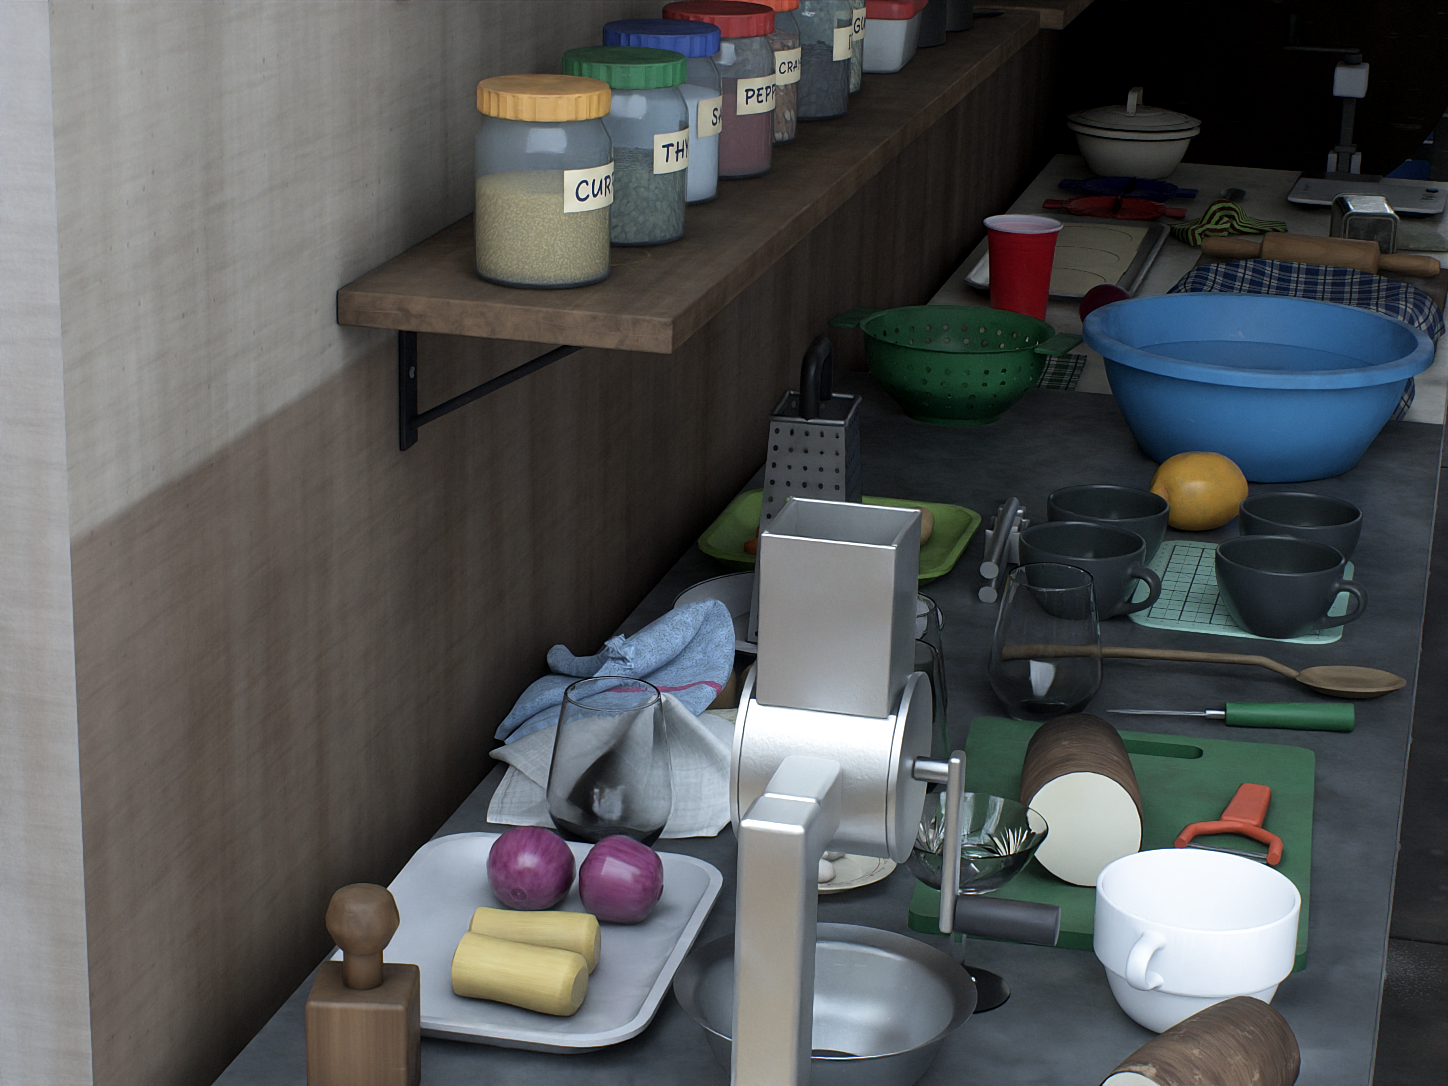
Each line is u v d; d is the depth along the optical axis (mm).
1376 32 4896
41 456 1486
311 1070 1644
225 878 1739
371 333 1881
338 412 1839
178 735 1652
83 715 1531
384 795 1994
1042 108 4646
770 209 2077
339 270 1817
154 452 1583
